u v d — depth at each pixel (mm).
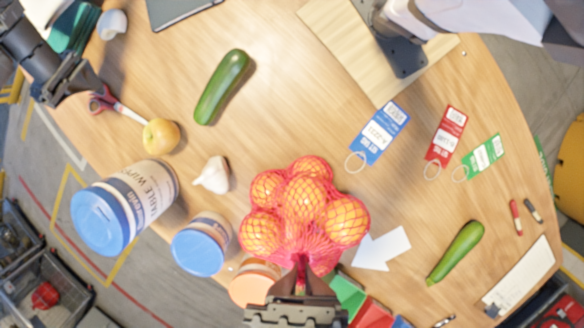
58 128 1257
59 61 239
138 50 374
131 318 1849
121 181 314
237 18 363
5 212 1366
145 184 353
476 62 375
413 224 484
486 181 452
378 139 428
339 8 348
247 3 354
